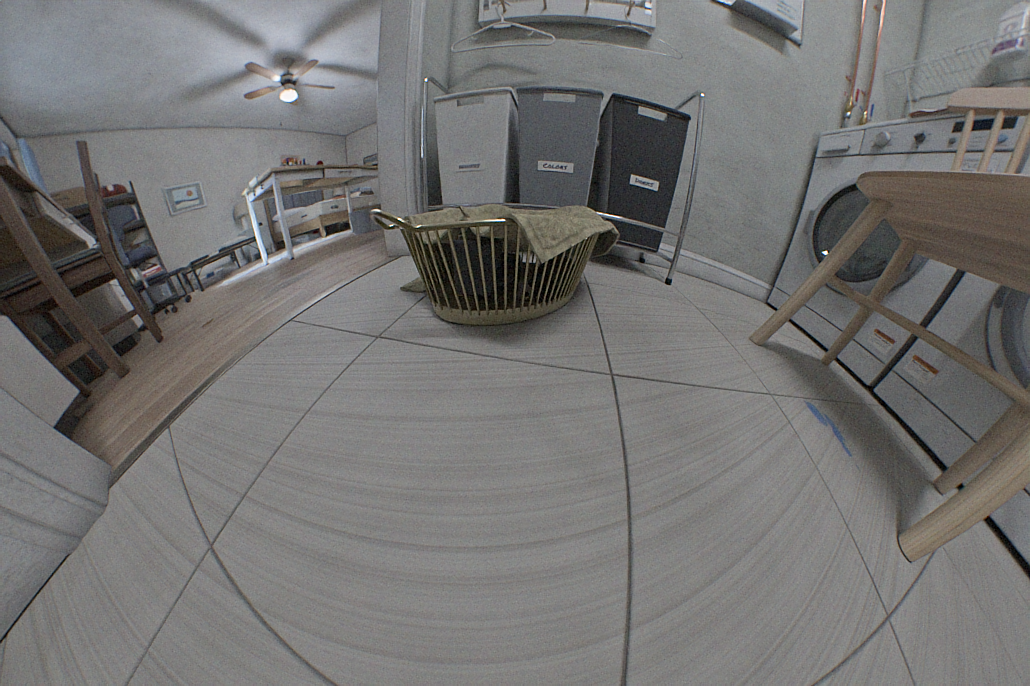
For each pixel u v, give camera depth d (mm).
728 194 527
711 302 522
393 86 335
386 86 332
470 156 517
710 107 334
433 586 80
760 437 150
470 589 82
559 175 517
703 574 67
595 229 230
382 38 208
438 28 270
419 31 225
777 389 211
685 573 73
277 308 392
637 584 77
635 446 170
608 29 231
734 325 402
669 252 769
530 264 528
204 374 171
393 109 389
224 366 195
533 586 85
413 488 136
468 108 411
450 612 68
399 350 272
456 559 98
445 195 609
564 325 338
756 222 532
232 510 66
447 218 374
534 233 197
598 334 322
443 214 371
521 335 310
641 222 513
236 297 531
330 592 57
